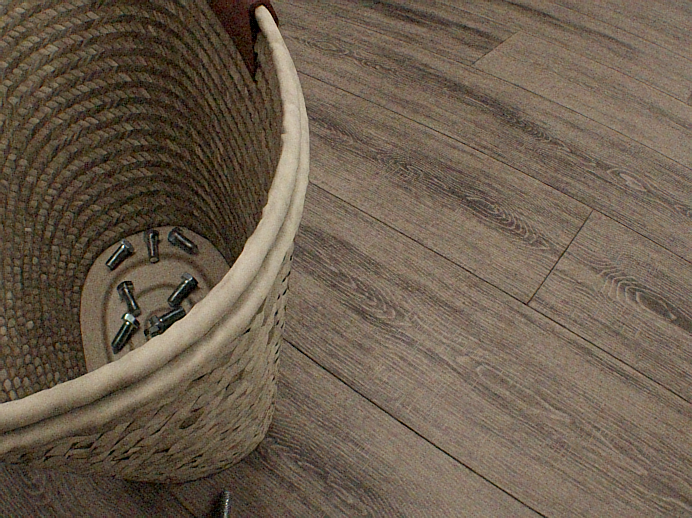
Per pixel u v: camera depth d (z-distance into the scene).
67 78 0.571
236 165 0.455
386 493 0.481
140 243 0.671
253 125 0.359
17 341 0.394
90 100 0.594
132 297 0.602
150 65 0.576
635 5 1.141
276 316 0.244
